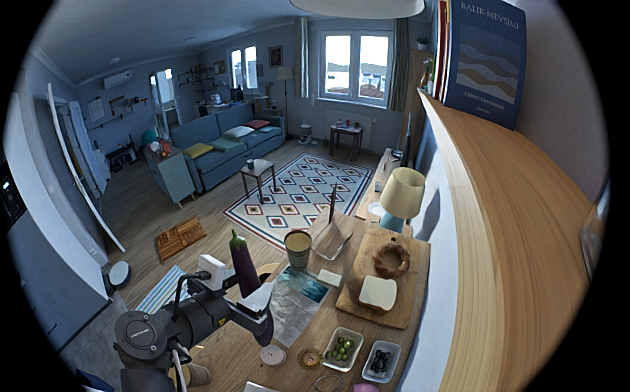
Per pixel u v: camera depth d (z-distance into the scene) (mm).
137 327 84
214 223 1942
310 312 449
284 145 3783
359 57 2737
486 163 72
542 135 115
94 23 527
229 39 3792
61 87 845
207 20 2091
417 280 501
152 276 1237
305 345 362
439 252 500
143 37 1702
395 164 2053
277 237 1805
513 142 118
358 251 618
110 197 2202
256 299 227
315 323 419
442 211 624
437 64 297
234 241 284
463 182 68
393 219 957
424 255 583
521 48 103
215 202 2260
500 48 133
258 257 1597
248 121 3626
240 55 3983
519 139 138
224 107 4130
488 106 196
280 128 3471
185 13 1531
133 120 3598
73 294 413
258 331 177
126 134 3511
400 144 2343
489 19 118
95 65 1533
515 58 121
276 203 2255
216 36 3331
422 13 1629
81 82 1740
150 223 1834
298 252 495
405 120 2153
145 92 3655
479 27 140
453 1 141
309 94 3552
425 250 602
